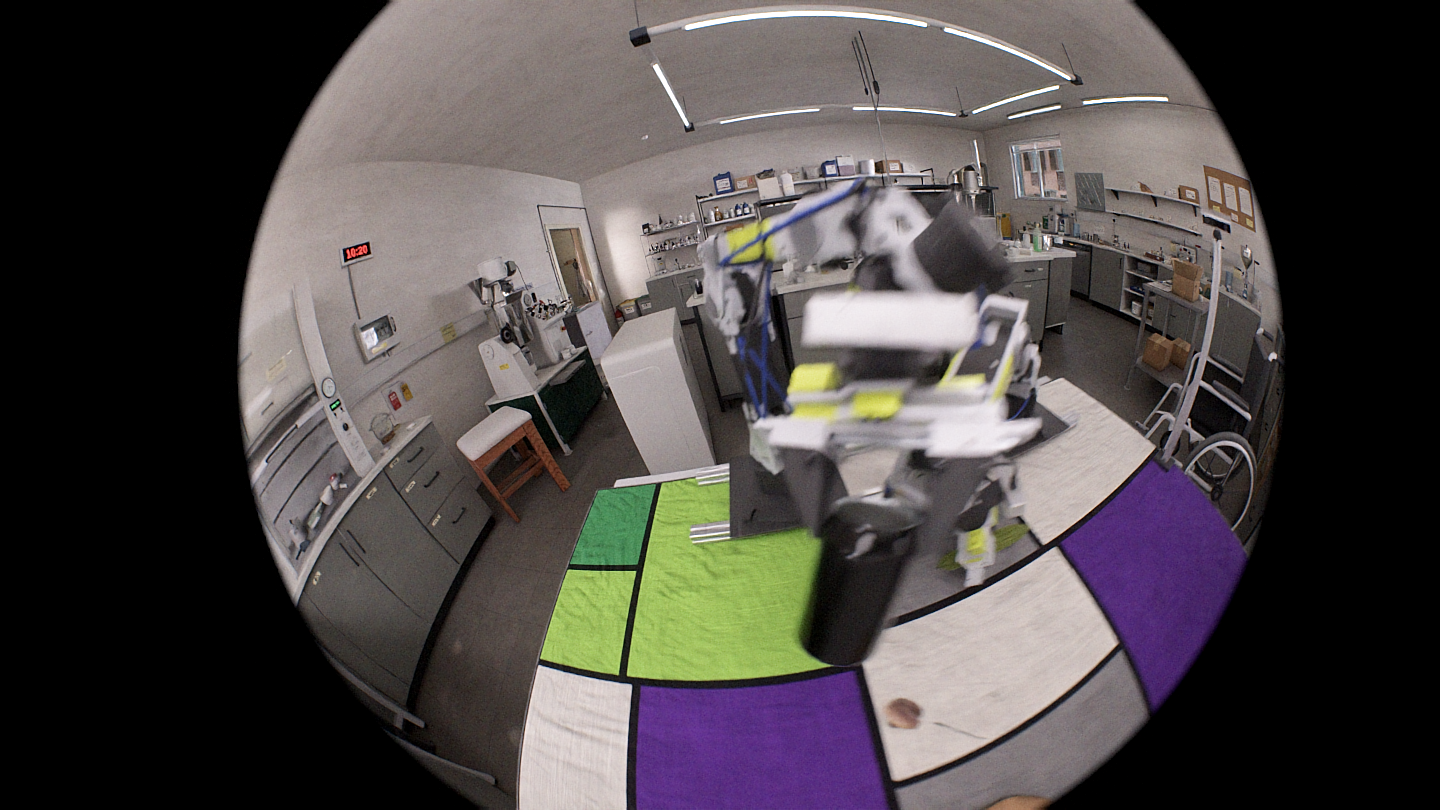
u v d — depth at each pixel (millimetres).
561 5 676
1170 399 1029
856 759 160
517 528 1522
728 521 548
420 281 1559
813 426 216
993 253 156
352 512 464
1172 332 1434
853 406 195
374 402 1047
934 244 177
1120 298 2241
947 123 4144
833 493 556
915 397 185
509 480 1682
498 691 526
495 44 690
